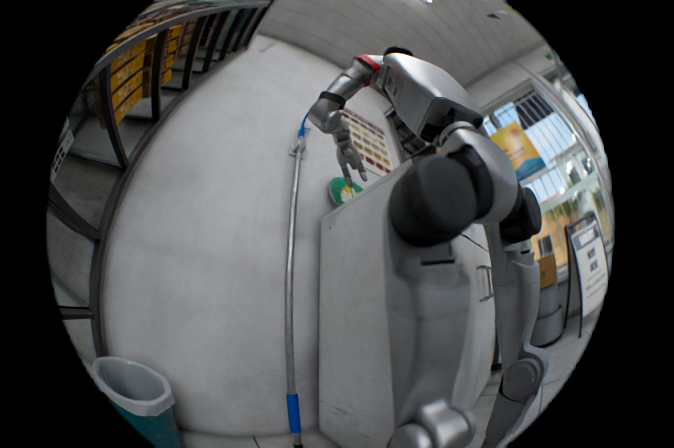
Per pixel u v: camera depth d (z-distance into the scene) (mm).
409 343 148
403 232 200
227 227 525
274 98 836
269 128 747
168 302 343
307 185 755
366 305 413
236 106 682
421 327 142
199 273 431
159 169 424
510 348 148
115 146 214
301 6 845
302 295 587
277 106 825
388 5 769
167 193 430
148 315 286
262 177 651
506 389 98
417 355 135
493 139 1301
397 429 104
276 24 1035
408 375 136
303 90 1011
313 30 1164
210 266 457
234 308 454
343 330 454
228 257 498
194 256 437
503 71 916
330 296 544
